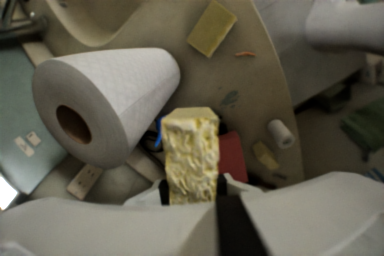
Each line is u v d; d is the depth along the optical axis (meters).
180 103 0.328
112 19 0.330
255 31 0.220
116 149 0.105
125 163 0.386
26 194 0.136
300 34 0.286
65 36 0.247
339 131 0.664
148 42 0.253
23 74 0.192
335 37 0.200
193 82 0.294
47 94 0.081
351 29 0.148
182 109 0.106
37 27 0.201
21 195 0.127
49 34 0.241
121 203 0.310
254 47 0.237
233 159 0.290
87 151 0.115
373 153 0.388
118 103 0.087
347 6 0.148
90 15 0.303
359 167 0.443
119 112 0.087
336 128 0.693
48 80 0.074
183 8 0.212
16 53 0.177
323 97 0.788
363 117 0.511
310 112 0.949
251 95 0.295
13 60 0.169
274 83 0.271
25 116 0.182
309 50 0.304
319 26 0.229
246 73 0.269
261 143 0.354
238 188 0.076
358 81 0.750
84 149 0.114
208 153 0.065
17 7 0.163
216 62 0.264
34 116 0.201
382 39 0.092
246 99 0.302
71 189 0.211
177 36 0.243
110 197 0.294
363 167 0.425
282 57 0.331
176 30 0.236
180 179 0.071
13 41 0.168
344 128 0.602
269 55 0.241
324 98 0.779
